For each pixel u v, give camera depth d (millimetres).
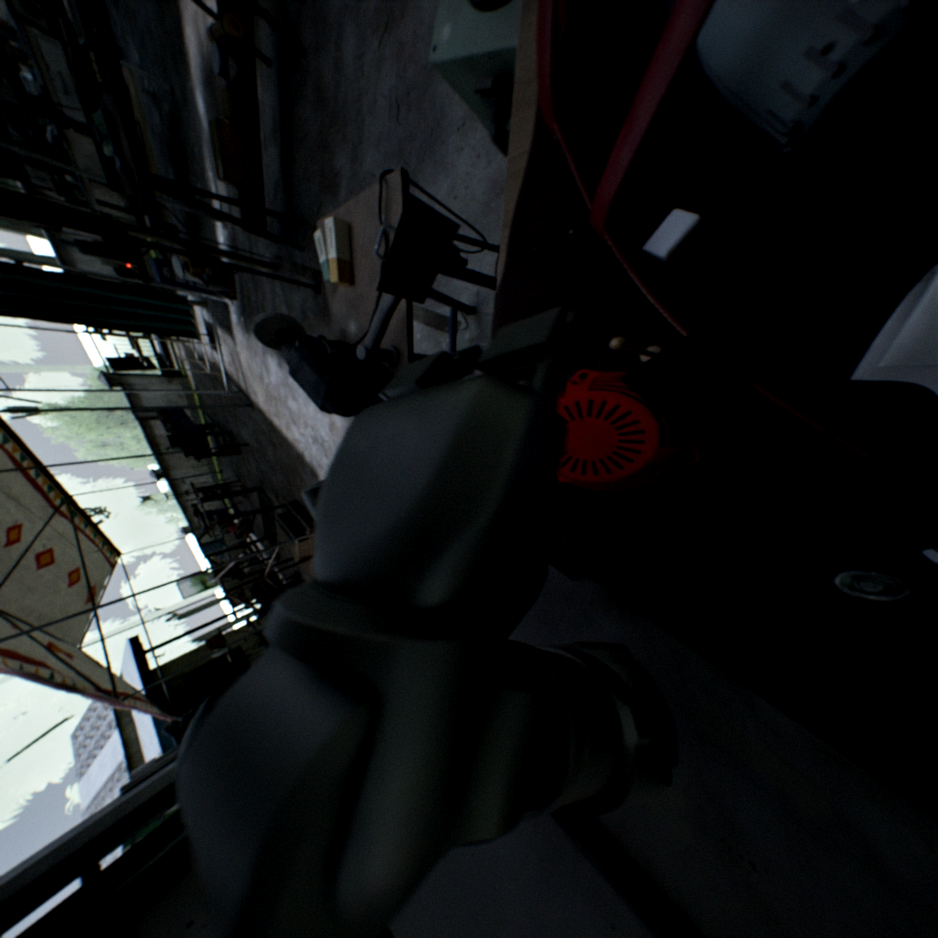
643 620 868
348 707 52
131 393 5986
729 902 432
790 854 499
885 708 917
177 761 212
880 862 526
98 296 2810
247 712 57
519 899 382
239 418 4796
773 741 662
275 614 63
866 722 959
